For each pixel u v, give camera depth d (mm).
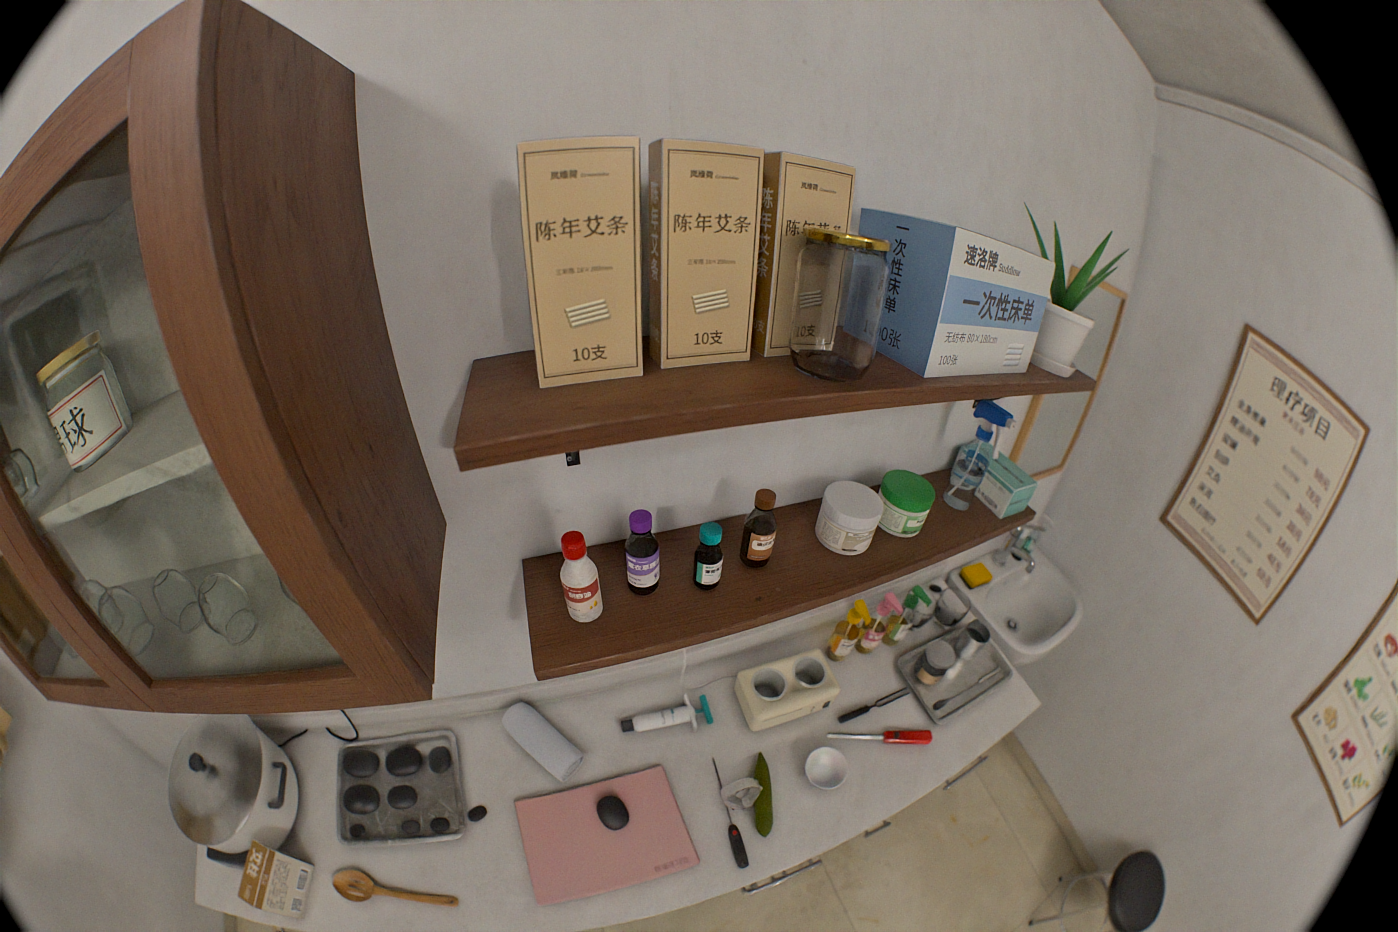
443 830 617
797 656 877
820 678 864
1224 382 489
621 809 667
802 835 644
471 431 319
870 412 682
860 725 818
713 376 398
